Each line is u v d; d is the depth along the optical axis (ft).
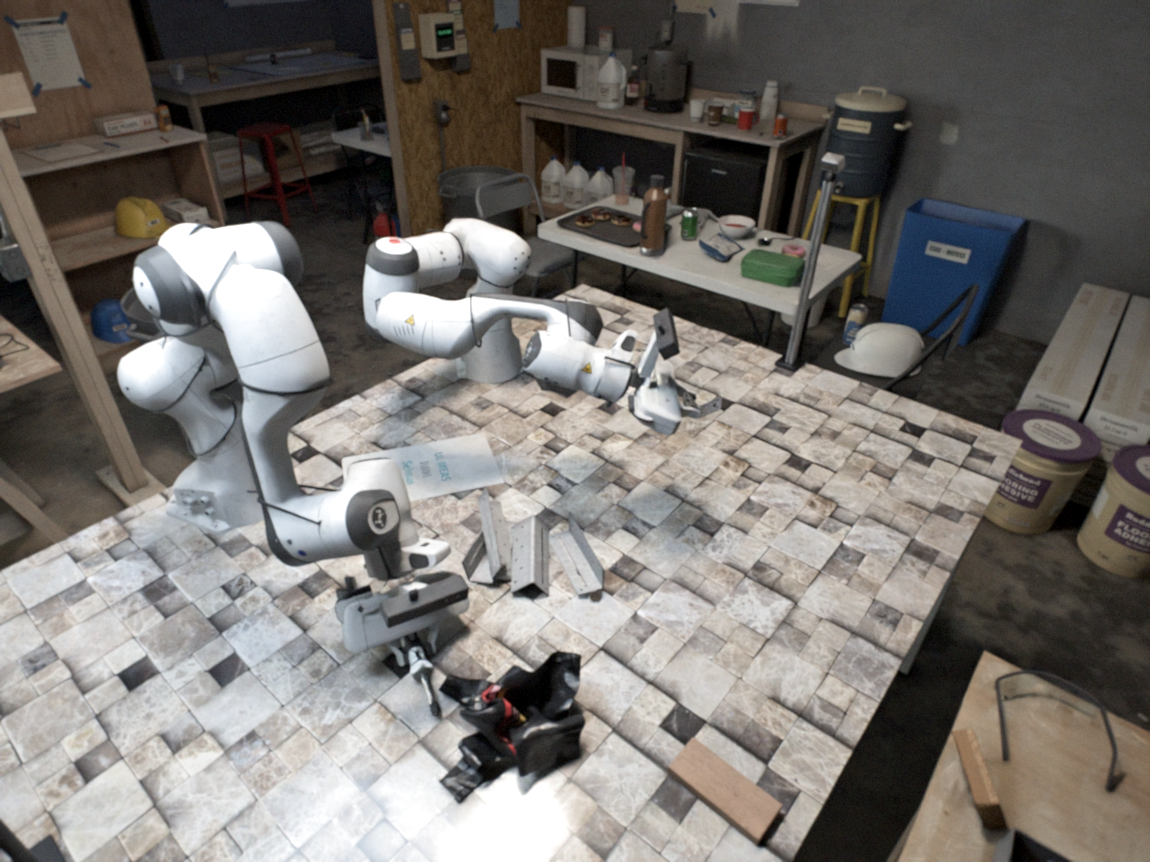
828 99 12.797
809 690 3.532
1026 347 12.156
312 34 20.282
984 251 11.266
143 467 9.228
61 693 3.508
